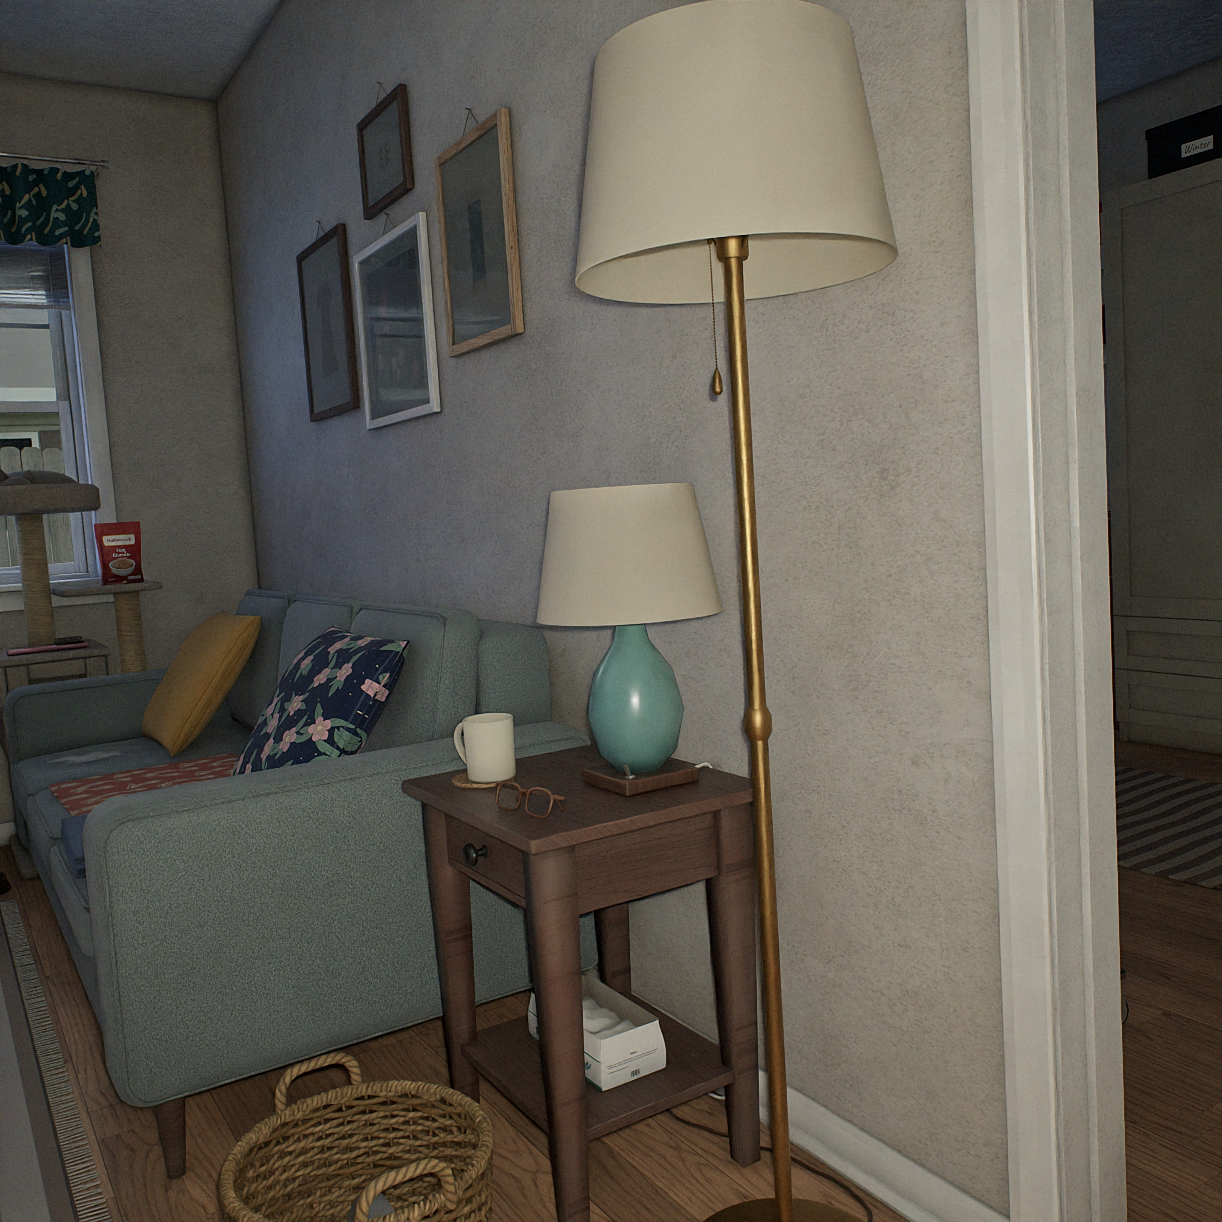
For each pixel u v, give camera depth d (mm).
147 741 3157
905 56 1376
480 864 1665
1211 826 3135
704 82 1165
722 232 1151
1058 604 1293
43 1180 1756
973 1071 1442
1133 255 3990
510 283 2256
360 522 3196
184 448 4056
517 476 2352
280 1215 1520
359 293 2981
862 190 1201
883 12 1399
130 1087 1671
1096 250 1307
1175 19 3889
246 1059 1746
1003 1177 1417
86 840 1676
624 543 1553
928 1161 1526
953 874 1438
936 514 1405
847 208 1181
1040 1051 1336
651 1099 1604
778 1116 1410
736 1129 1684
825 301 1534
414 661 2127
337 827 1806
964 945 1434
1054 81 1257
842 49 1216
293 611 2844
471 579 2596
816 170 1166
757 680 1365
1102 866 1335
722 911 1647
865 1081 1618
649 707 1624
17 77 3737
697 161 1162
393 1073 2036
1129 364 4043
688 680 1897
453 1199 1328
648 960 2095
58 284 3829
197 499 4086
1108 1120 1359
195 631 3151
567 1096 1506
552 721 2137
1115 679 4205
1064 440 1288
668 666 1669
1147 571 4062
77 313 3848
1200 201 3771
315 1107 1571
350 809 1817
